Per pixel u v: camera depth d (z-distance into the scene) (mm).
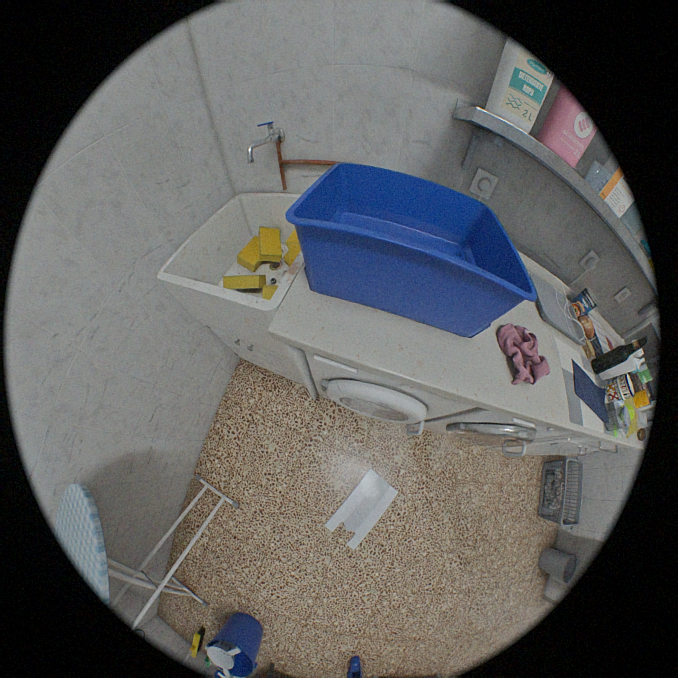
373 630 465
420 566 669
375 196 413
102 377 357
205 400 980
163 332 613
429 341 335
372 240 225
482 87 178
